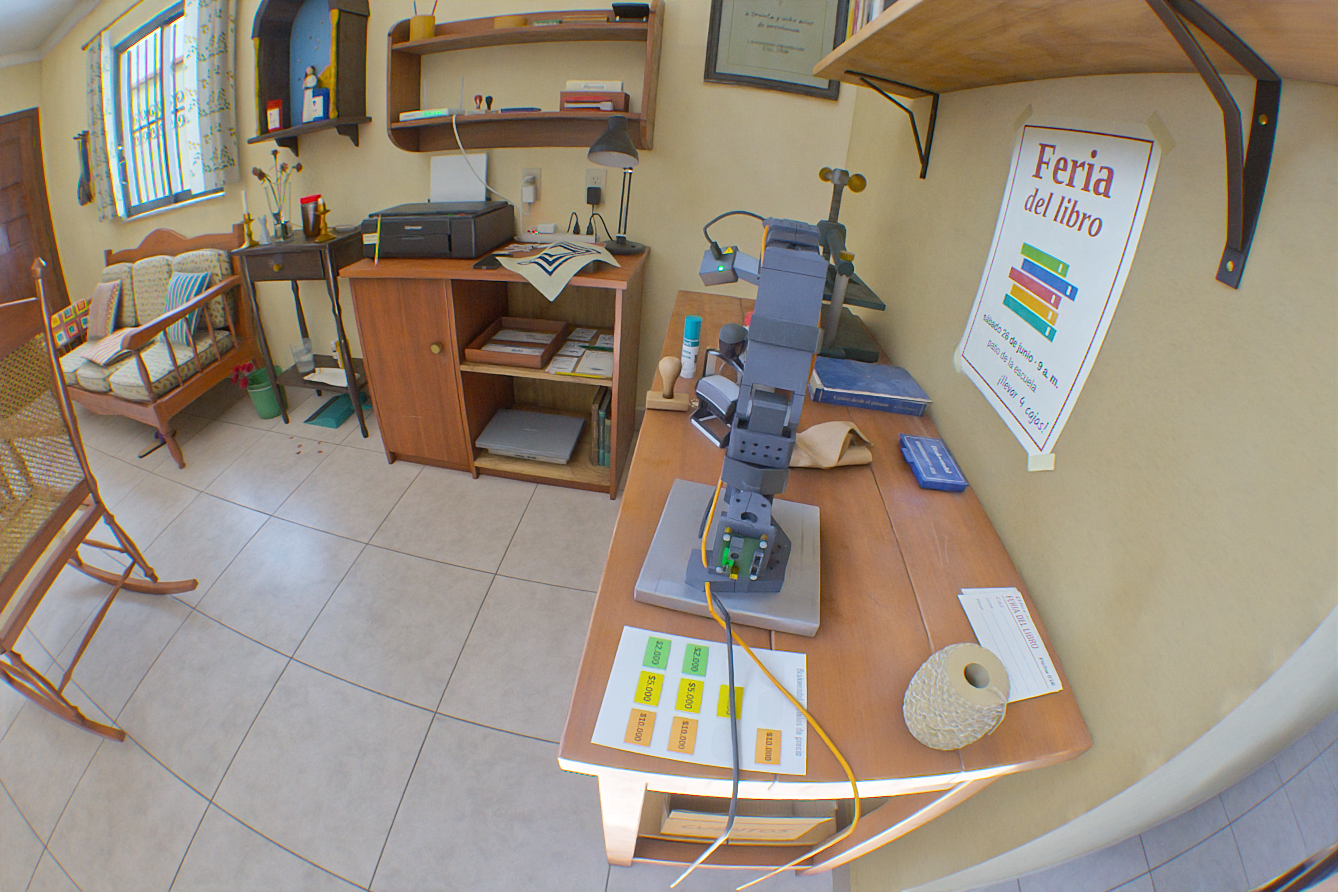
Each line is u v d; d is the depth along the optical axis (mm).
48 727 447
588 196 1484
